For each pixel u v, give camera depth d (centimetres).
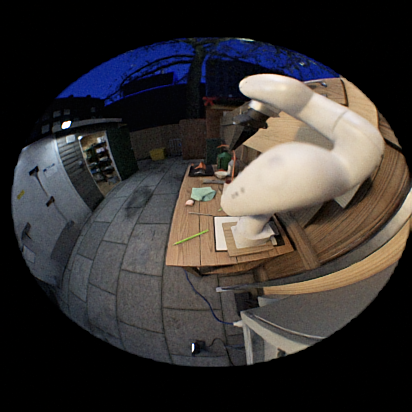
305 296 15.1
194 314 57.8
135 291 70.9
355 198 17.0
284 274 50.4
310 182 6.4
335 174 5.9
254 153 84.8
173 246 43.9
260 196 11.1
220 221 55.9
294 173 6.9
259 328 7.0
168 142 454.0
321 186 6.3
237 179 16.2
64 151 67.6
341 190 7.5
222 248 43.3
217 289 84.7
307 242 38.1
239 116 20.0
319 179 6.0
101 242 117.5
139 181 283.6
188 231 51.0
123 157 269.8
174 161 425.4
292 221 49.7
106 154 264.0
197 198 69.8
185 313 58.0
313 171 6.0
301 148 6.4
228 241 44.4
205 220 56.9
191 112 413.6
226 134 184.7
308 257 33.7
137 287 76.1
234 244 43.1
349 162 5.9
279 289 33.3
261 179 10.1
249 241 38.6
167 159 461.2
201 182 90.1
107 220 157.7
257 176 10.6
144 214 176.1
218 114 196.3
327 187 6.3
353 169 5.7
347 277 7.4
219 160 106.0
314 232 36.3
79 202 132.9
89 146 194.6
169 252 41.3
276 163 8.0
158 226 156.2
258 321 9.7
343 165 6.4
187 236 48.6
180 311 59.6
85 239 112.9
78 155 109.6
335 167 5.8
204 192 73.1
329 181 6.0
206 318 53.8
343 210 22.3
